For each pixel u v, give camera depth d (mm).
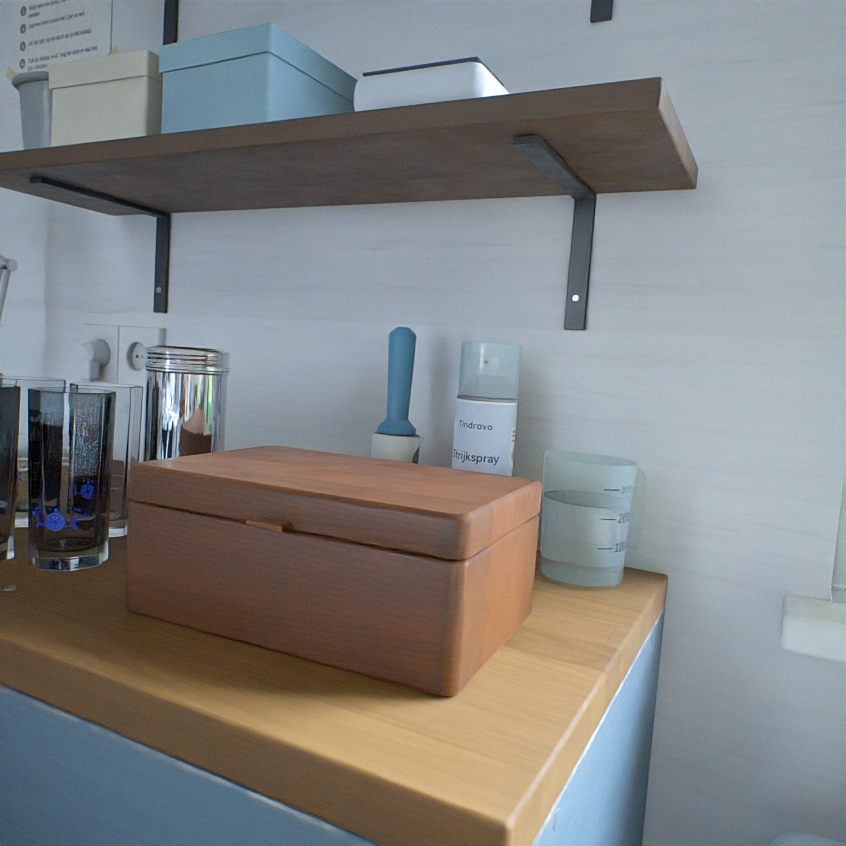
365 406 812
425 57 759
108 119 711
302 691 378
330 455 565
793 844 550
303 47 647
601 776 447
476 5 731
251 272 879
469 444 649
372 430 809
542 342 715
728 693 650
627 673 503
